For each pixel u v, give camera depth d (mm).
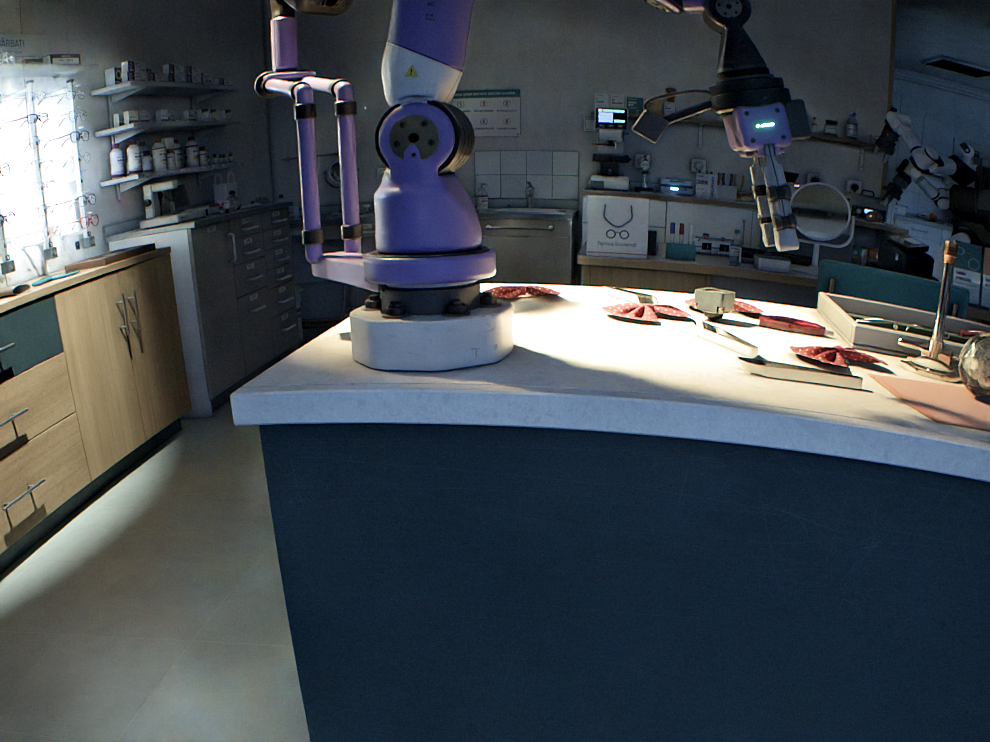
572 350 733
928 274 2446
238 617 2019
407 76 531
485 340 669
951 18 3576
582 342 763
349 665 824
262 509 2542
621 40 3474
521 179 4118
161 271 2752
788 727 786
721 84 506
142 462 2989
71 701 1760
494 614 761
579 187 4111
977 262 2102
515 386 629
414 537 722
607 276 2355
